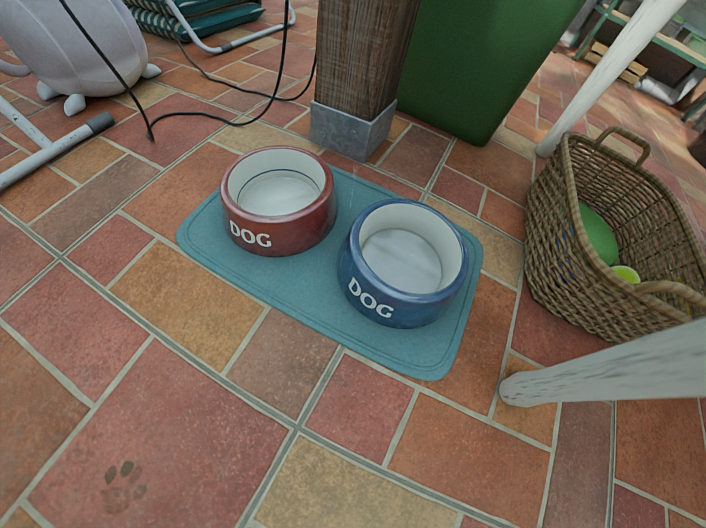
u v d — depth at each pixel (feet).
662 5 1.136
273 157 1.359
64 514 0.678
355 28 1.064
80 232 1.162
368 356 1.126
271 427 0.940
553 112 2.828
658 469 1.049
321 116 1.532
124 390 0.894
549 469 1.000
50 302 0.982
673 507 0.973
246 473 0.849
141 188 1.358
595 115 3.158
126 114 1.639
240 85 1.988
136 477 0.773
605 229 1.713
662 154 3.067
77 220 1.190
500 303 1.364
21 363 0.852
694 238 1.239
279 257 1.277
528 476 0.975
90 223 1.196
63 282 1.033
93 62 1.406
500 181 1.874
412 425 1.023
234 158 1.559
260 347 1.076
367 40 1.088
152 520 0.725
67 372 0.876
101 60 1.429
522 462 1.000
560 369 0.827
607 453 1.059
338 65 1.242
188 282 1.148
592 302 1.145
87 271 1.079
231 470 0.845
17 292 0.973
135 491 0.750
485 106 1.737
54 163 1.344
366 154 1.649
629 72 4.523
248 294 1.177
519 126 2.414
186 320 1.069
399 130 1.959
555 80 3.555
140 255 1.169
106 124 1.513
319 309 1.189
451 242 1.260
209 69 2.069
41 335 0.915
